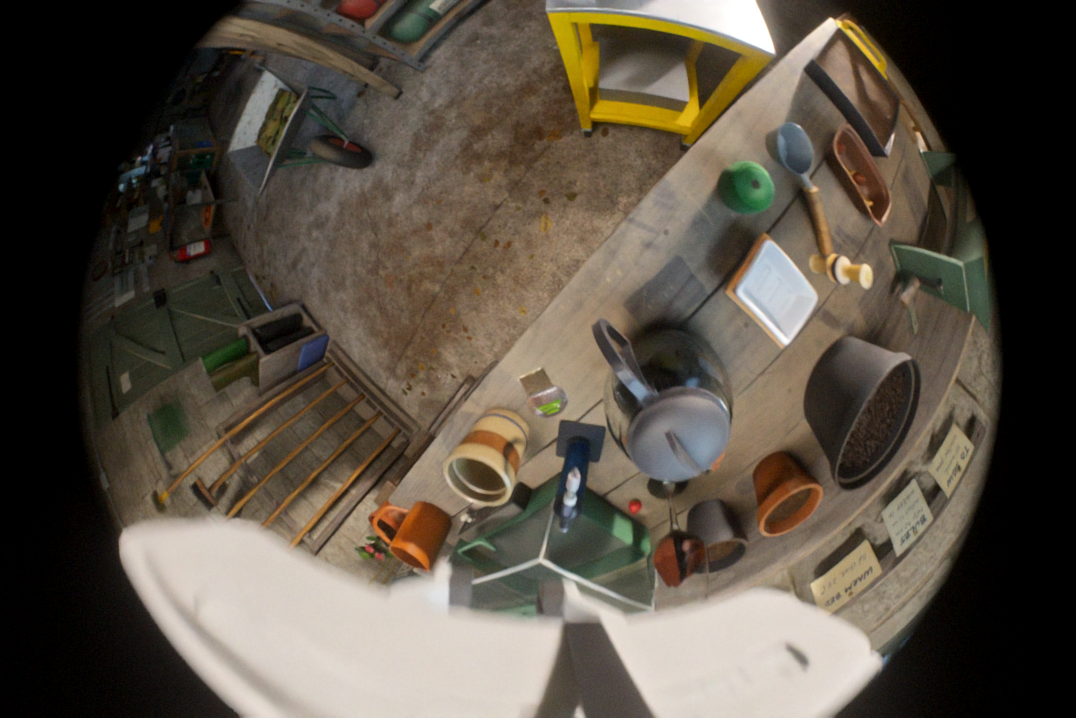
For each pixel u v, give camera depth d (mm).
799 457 386
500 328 1351
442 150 1084
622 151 955
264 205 1383
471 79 915
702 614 58
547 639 52
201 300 1141
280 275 1566
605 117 755
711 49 609
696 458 247
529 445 489
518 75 882
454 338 1422
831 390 268
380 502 1367
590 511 450
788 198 258
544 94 908
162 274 774
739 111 229
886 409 203
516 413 466
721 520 395
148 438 412
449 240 1244
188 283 1036
